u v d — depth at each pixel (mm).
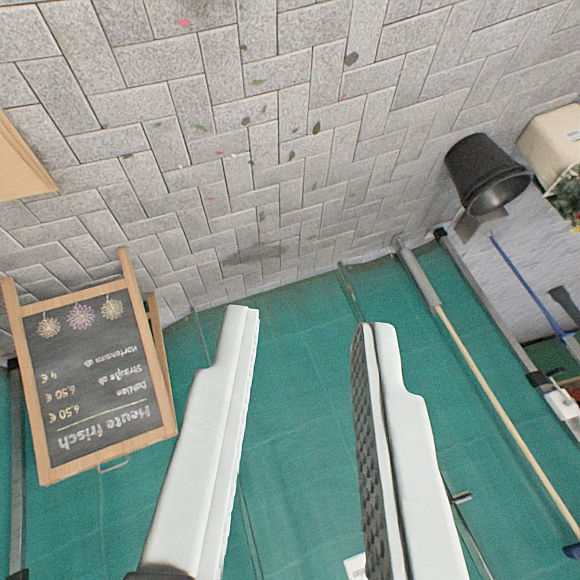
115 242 1782
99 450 1649
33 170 1342
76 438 1657
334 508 2043
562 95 1958
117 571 1965
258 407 2242
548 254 3828
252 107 1424
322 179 1865
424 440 106
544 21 1573
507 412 2245
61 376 1699
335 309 2487
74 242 1712
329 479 2095
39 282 1859
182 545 85
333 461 2129
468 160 1911
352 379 134
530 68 1742
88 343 1731
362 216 2257
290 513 2038
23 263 1729
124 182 1527
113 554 1989
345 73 1441
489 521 2033
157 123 1363
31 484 2122
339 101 1535
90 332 1741
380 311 2486
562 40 1681
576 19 1622
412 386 2289
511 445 2193
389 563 88
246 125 1477
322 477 2100
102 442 1660
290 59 1327
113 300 1774
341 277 2574
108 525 2035
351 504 2047
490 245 3214
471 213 2000
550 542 2038
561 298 4881
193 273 2183
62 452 1645
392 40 1402
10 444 2174
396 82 1549
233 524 2027
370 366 121
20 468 2095
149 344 1741
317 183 1878
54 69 1151
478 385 2319
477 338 2412
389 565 88
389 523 92
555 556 2013
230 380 112
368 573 100
